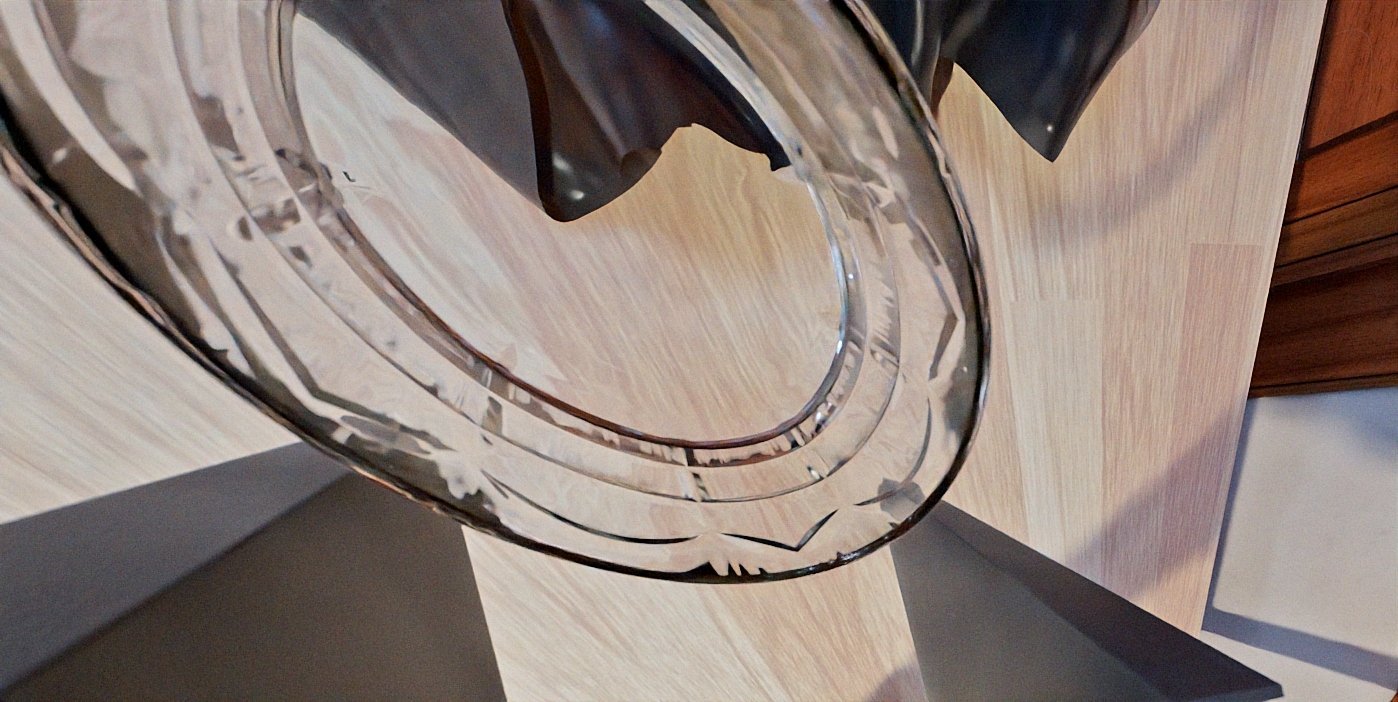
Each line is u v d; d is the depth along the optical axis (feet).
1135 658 0.181
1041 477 0.841
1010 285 0.643
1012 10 0.412
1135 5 0.402
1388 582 1.456
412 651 0.192
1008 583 0.231
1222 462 1.055
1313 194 1.032
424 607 0.207
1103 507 0.955
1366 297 1.135
